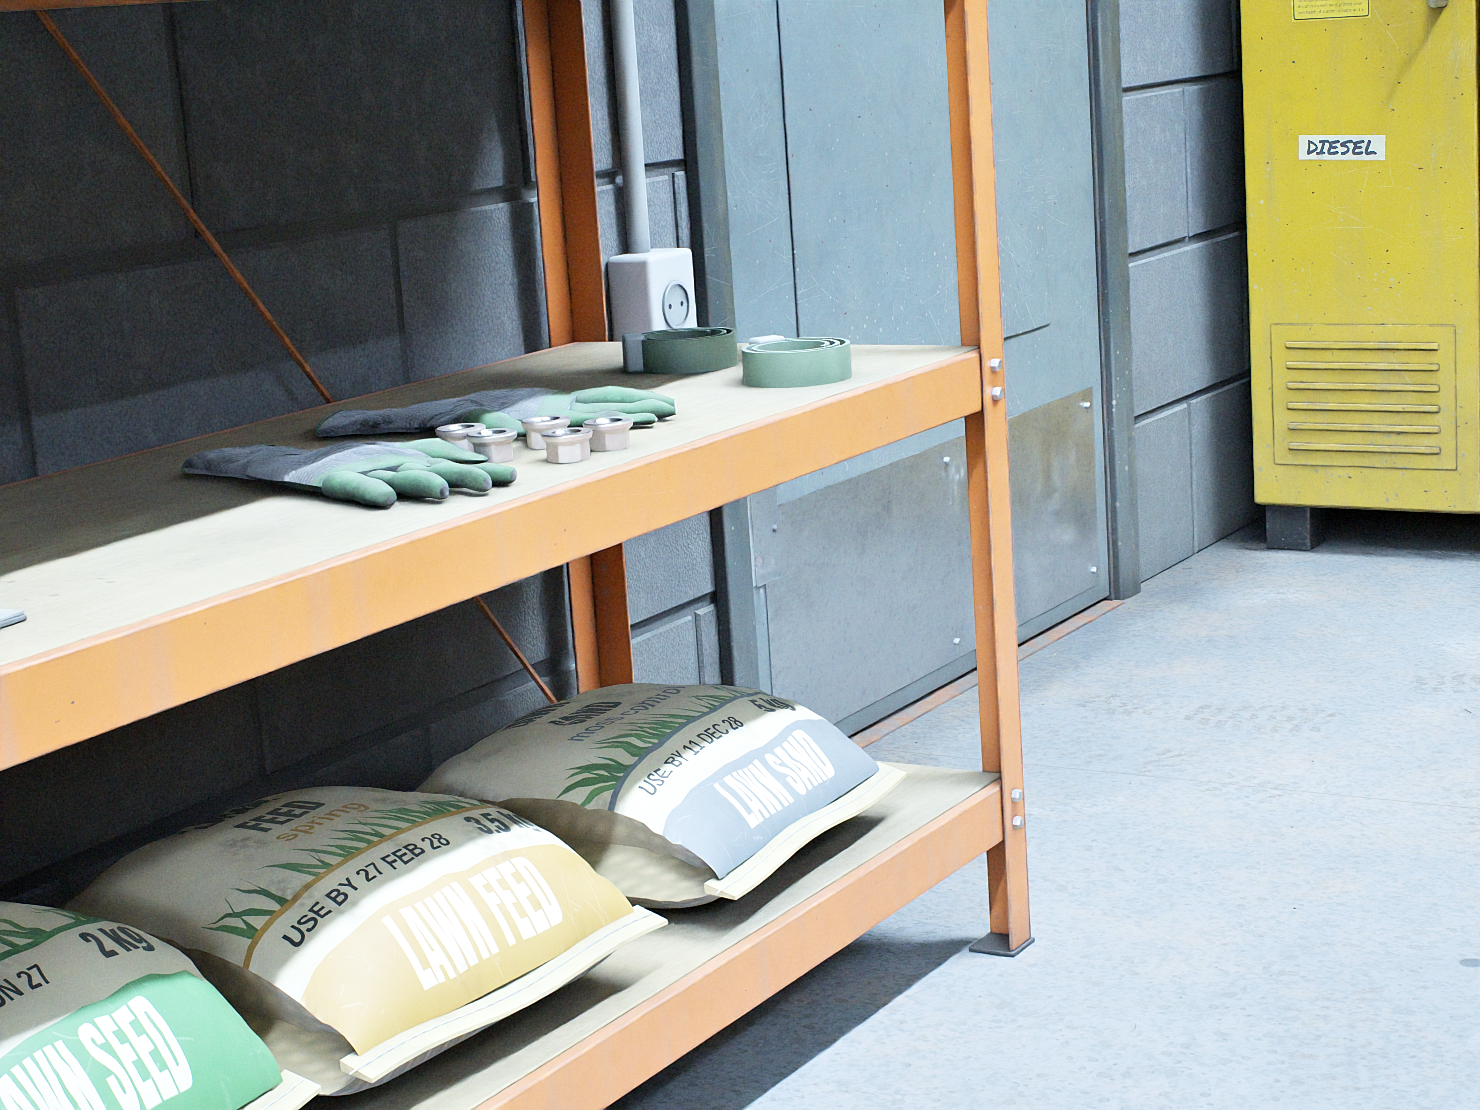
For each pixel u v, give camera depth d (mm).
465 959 1612
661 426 1794
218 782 1965
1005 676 2105
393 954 1576
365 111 2069
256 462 1677
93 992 1402
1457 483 3368
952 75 2047
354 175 2061
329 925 1574
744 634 2552
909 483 2852
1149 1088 1874
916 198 2830
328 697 2066
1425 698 2797
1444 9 3256
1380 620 3134
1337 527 3655
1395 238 3344
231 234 1956
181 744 1930
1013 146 3020
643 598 2430
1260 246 3436
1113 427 3276
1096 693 2902
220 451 1727
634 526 1658
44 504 1653
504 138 2221
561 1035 1664
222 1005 1468
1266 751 2648
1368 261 3368
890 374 1961
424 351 2145
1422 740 2650
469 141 2181
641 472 1661
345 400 2019
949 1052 1960
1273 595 3292
